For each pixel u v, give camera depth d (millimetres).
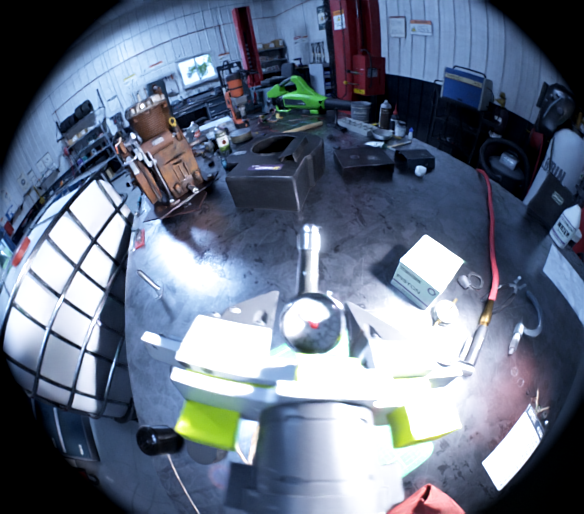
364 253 540
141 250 665
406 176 750
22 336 263
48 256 470
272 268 544
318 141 737
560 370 219
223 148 1032
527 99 1003
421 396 84
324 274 514
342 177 777
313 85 2597
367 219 618
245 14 2270
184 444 283
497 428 217
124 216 878
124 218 880
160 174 624
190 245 641
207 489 219
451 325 386
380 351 109
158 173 616
